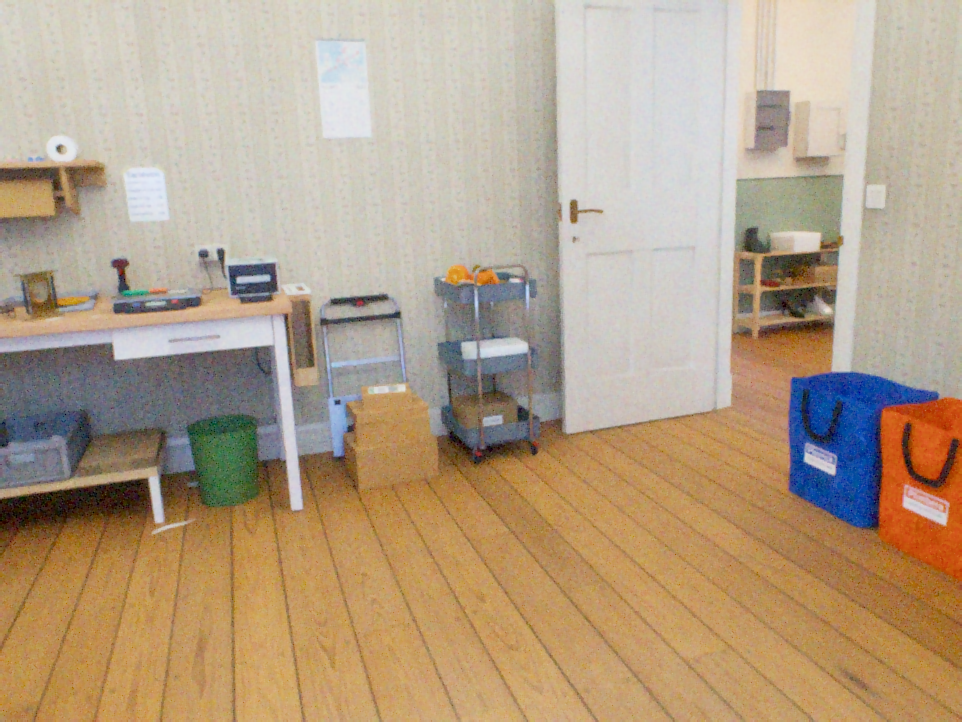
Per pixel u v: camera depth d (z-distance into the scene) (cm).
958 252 248.4
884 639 194.1
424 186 345.3
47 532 278.6
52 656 201.7
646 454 332.8
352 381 352.7
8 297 294.2
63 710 180.0
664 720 168.3
